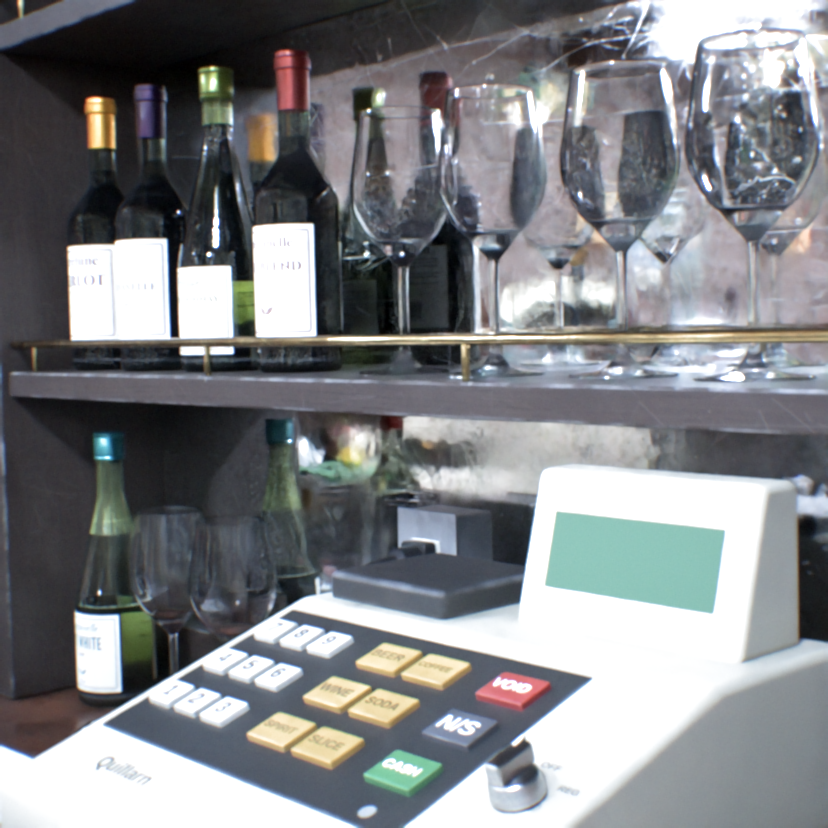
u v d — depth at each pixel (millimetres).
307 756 693
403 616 840
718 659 714
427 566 910
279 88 1175
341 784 664
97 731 792
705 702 657
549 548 814
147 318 1301
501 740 665
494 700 701
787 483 734
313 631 838
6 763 1193
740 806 676
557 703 687
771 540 722
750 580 712
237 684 802
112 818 691
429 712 711
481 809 615
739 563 717
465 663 745
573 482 812
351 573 893
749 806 682
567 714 676
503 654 755
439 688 732
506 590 861
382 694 735
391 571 894
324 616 867
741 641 708
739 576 716
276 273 1157
